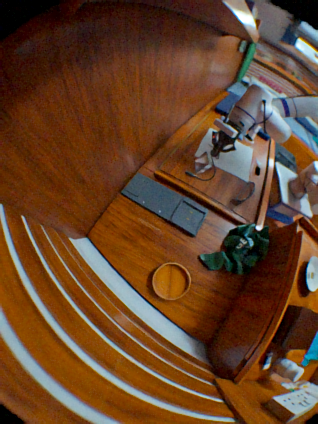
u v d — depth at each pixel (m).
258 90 0.289
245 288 0.434
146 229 0.508
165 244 0.497
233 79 1.023
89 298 0.214
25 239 0.160
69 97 0.153
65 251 0.281
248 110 0.353
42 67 0.067
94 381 0.066
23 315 0.070
